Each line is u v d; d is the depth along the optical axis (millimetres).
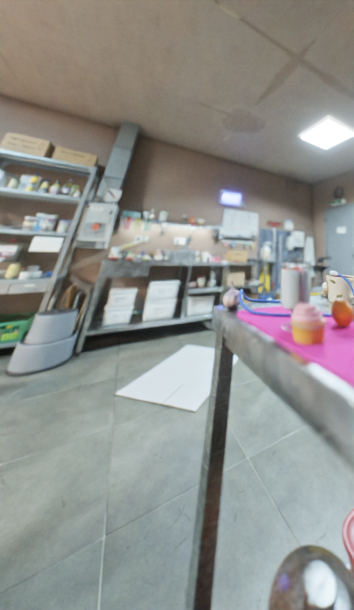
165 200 3451
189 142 3703
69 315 1964
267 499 901
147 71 2253
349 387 240
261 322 440
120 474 978
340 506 885
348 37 1825
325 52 1968
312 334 340
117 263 2353
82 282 2650
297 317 355
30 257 2459
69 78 2387
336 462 1073
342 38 1836
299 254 4733
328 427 234
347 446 213
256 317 473
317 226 5097
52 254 2566
